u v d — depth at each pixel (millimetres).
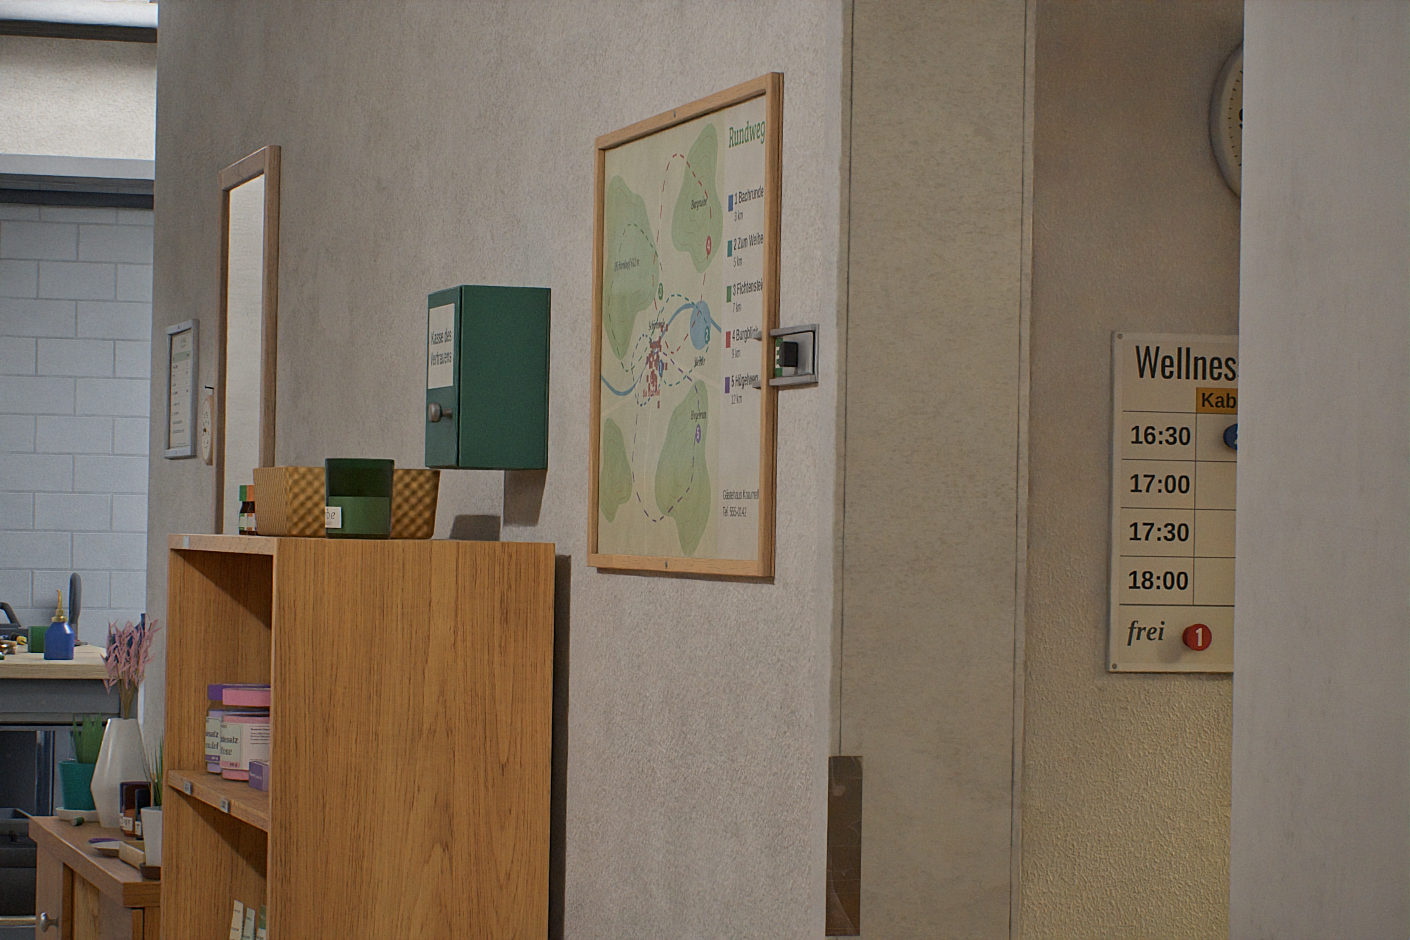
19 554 12389
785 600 3368
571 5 4165
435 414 4199
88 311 12459
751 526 3458
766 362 3400
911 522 3226
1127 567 4053
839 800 3205
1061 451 4046
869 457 3216
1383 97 2056
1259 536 2227
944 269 3237
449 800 4064
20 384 12396
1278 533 2196
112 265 12482
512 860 4083
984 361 3246
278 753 4014
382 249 5148
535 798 4090
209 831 4777
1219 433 4084
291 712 4019
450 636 4067
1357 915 2067
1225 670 4083
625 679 3885
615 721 3919
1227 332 4100
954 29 3241
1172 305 4083
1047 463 4042
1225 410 4086
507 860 4081
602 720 3970
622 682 3896
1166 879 4074
